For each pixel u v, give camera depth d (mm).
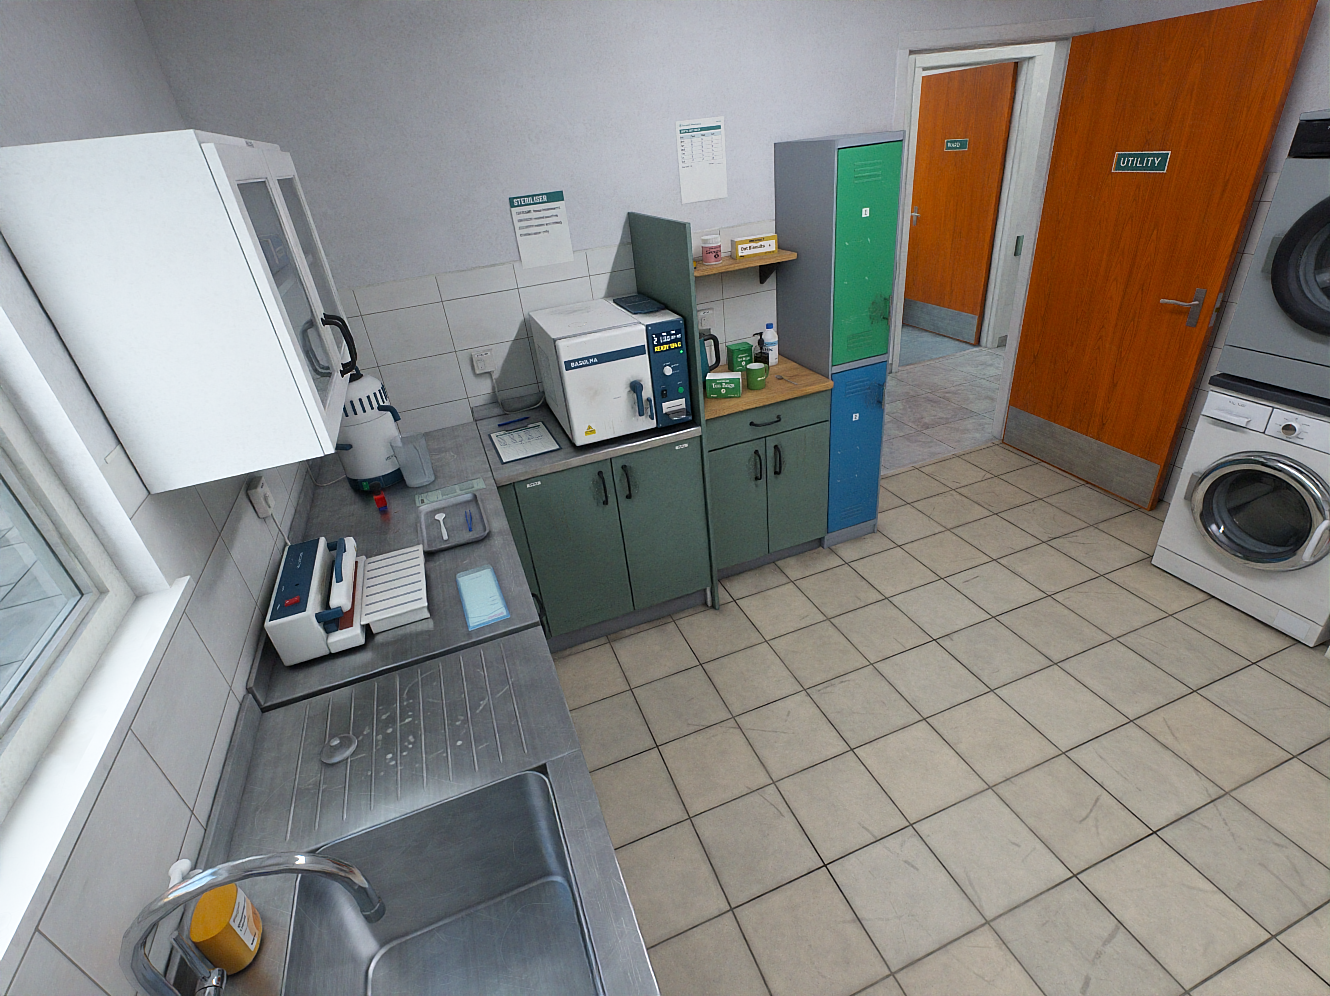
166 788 995
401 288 2437
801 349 2912
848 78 2690
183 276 1061
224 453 1197
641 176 2568
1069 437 3513
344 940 1124
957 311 5673
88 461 1041
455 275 2484
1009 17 2823
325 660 1491
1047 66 4552
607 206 2572
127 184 987
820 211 2512
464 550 1846
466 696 1345
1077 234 3179
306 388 1199
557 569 2515
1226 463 2407
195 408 1149
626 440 2402
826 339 2703
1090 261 3151
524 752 1206
